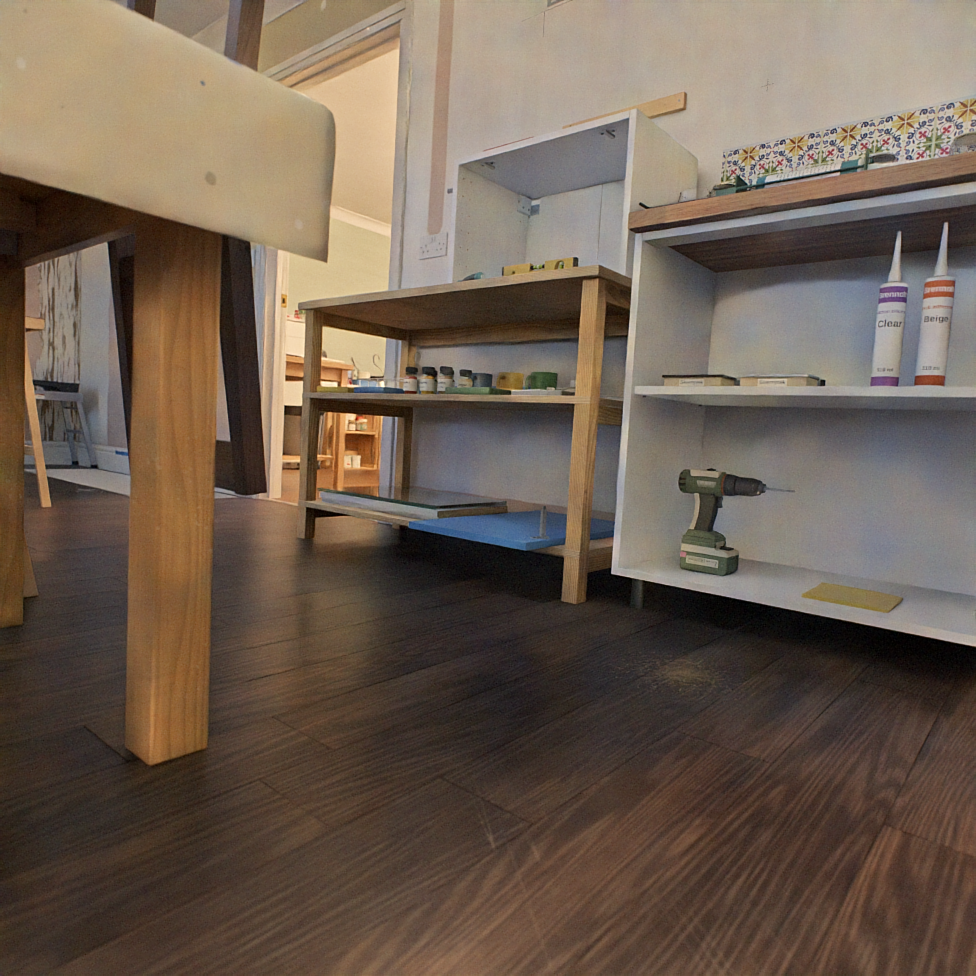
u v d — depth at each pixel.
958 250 1.561
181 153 0.633
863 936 0.577
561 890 0.614
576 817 0.733
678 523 1.884
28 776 0.751
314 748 0.853
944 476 1.587
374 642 1.283
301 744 0.862
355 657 1.195
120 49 0.582
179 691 0.802
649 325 1.654
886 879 0.657
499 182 2.159
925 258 1.602
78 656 1.123
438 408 2.653
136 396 0.787
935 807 0.797
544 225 2.264
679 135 2.007
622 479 1.634
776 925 0.585
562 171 2.039
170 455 0.769
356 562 2.016
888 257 1.650
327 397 2.264
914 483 1.625
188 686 0.810
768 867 0.665
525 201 2.261
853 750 0.937
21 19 0.528
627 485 1.643
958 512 1.571
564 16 2.252
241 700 0.985
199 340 0.782
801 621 1.626
